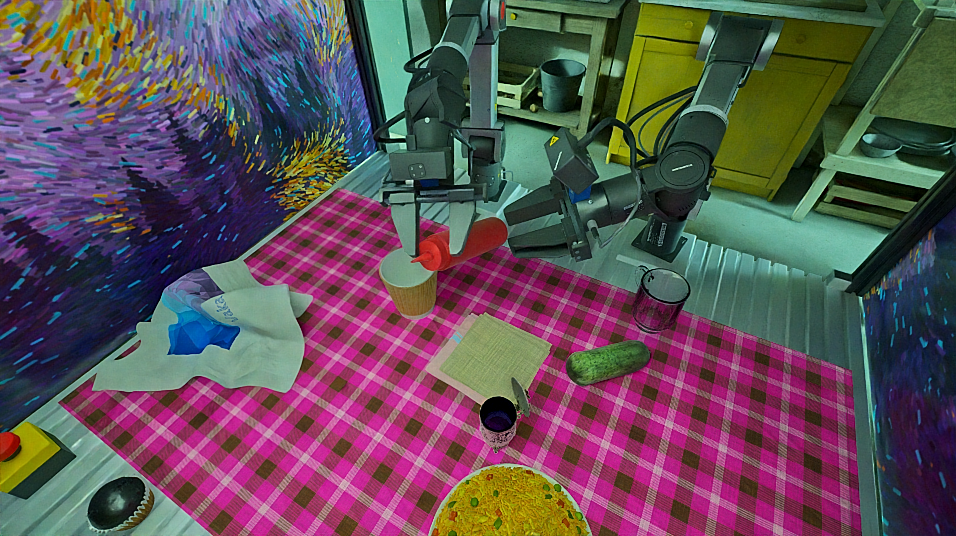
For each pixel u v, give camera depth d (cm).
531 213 57.5
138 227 72.4
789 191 223.0
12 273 60.0
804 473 58.9
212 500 58.1
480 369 70.3
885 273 75.5
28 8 52.7
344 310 80.7
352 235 95.7
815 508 55.9
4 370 62.9
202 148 77.4
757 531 54.2
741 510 55.9
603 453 61.4
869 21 154.1
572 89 235.7
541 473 57.2
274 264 89.8
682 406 66.1
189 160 76.1
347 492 58.4
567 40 251.3
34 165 58.2
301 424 65.3
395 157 48.0
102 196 66.3
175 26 67.2
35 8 53.3
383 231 96.5
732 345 73.6
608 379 69.5
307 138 97.6
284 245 93.9
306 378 70.8
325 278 86.6
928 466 51.0
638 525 55.0
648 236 86.0
